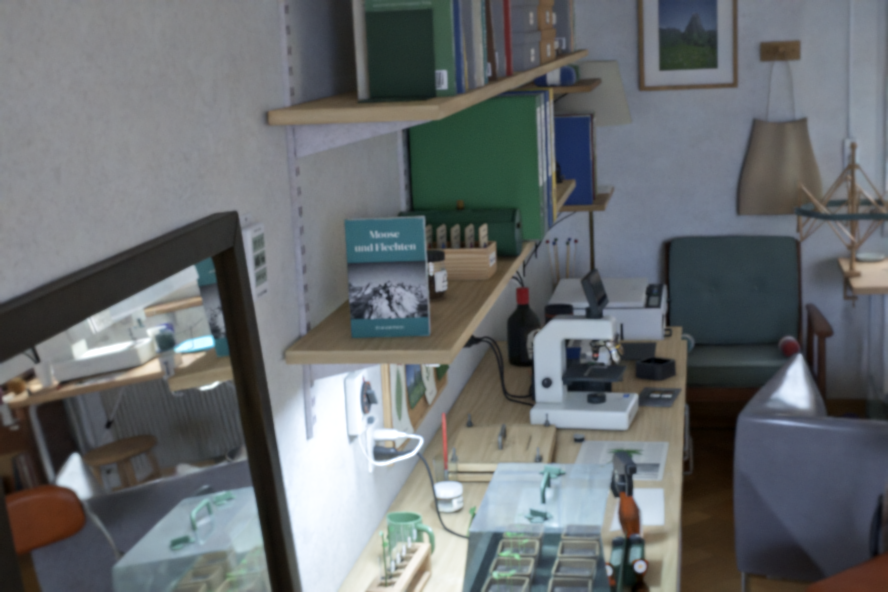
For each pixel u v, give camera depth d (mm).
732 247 5678
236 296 1863
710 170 5830
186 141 1794
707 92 5767
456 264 2674
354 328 2222
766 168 5727
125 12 1608
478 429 3274
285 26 2185
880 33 5624
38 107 1395
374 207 2815
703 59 5722
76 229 1476
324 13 2457
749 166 5732
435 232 2871
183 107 1785
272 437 1920
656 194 5889
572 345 3932
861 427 3442
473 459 3053
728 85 5717
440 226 2713
